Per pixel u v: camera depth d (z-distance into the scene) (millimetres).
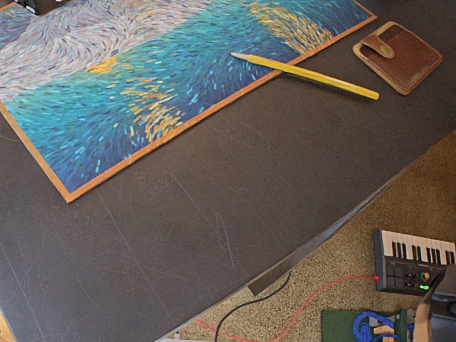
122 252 275
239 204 289
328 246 1079
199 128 314
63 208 288
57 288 266
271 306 1015
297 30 361
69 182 293
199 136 311
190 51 344
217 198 291
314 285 1033
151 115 316
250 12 370
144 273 270
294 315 1006
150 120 314
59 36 353
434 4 398
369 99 332
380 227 1099
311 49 351
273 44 351
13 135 313
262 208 288
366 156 307
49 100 322
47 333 254
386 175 300
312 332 984
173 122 313
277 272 850
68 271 270
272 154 306
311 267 1055
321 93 332
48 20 363
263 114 321
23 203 290
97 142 306
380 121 322
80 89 327
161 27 357
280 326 994
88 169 297
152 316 259
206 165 301
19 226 283
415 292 986
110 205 289
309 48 351
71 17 364
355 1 388
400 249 1025
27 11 370
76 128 311
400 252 1022
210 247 276
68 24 360
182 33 354
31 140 307
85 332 255
